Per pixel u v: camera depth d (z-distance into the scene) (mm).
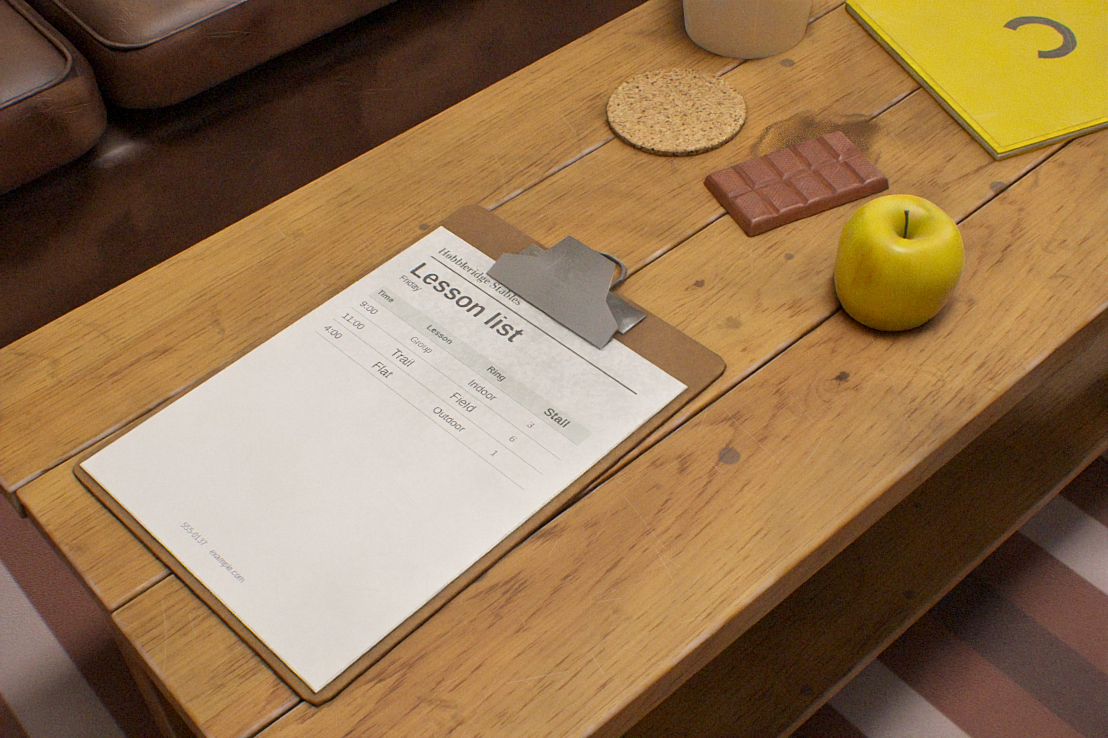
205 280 918
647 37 1089
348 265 922
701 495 779
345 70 1402
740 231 929
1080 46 1042
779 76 1046
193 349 875
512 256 899
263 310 896
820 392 828
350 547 757
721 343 859
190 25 1236
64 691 1204
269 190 1422
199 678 712
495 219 941
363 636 718
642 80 1040
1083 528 1277
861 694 1171
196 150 1334
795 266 903
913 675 1181
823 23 1092
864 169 950
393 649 719
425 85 1485
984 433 1190
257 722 693
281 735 688
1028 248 906
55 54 1193
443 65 1487
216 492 787
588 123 1017
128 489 791
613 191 962
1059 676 1174
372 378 842
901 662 1190
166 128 1307
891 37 1060
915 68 1032
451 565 746
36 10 1287
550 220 944
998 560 1257
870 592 1085
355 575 744
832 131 998
